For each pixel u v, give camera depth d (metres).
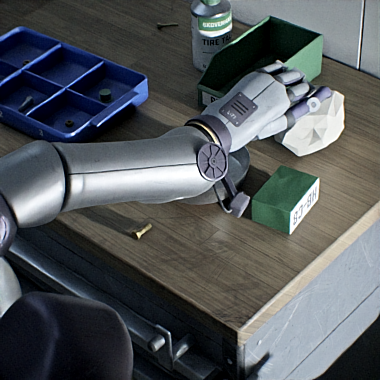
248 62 1.649
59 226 1.400
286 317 1.322
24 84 1.641
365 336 1.583
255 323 1.247
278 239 1.344
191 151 1.100
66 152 1.004
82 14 1.818
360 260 1.436
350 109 1.562
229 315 1.243
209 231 1.362
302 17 1.694
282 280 1.285
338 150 1.485
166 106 1.589
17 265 1.582
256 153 1.488
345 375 1.588
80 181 1.003
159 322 1.366
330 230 1.353
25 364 0.592
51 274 1.466
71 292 1.440
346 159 1.468
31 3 2.107
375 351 1.650
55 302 0.599
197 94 1.610
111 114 1.511
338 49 1.677
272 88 1.255
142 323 1.386
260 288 1.276
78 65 1.678
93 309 0.617
